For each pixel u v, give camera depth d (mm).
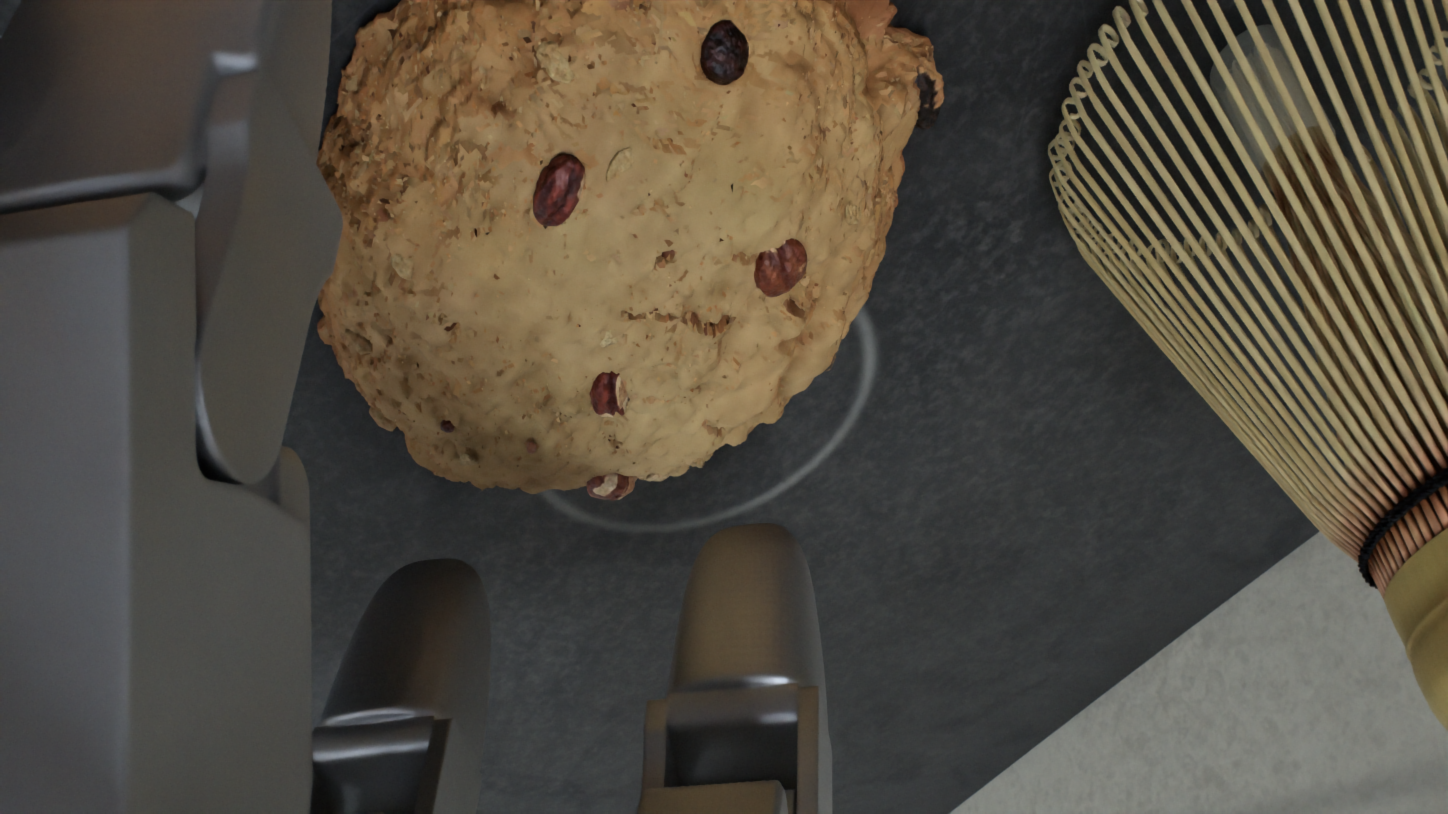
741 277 174
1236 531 320
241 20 102
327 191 108
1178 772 368
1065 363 250
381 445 218
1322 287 164
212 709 87
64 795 79
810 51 165
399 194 161
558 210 158
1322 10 168
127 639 79
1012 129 201
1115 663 362
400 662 202
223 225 94
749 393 191
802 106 164
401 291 169
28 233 85
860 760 368
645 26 154
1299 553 348
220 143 97
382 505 230
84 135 97
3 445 83
